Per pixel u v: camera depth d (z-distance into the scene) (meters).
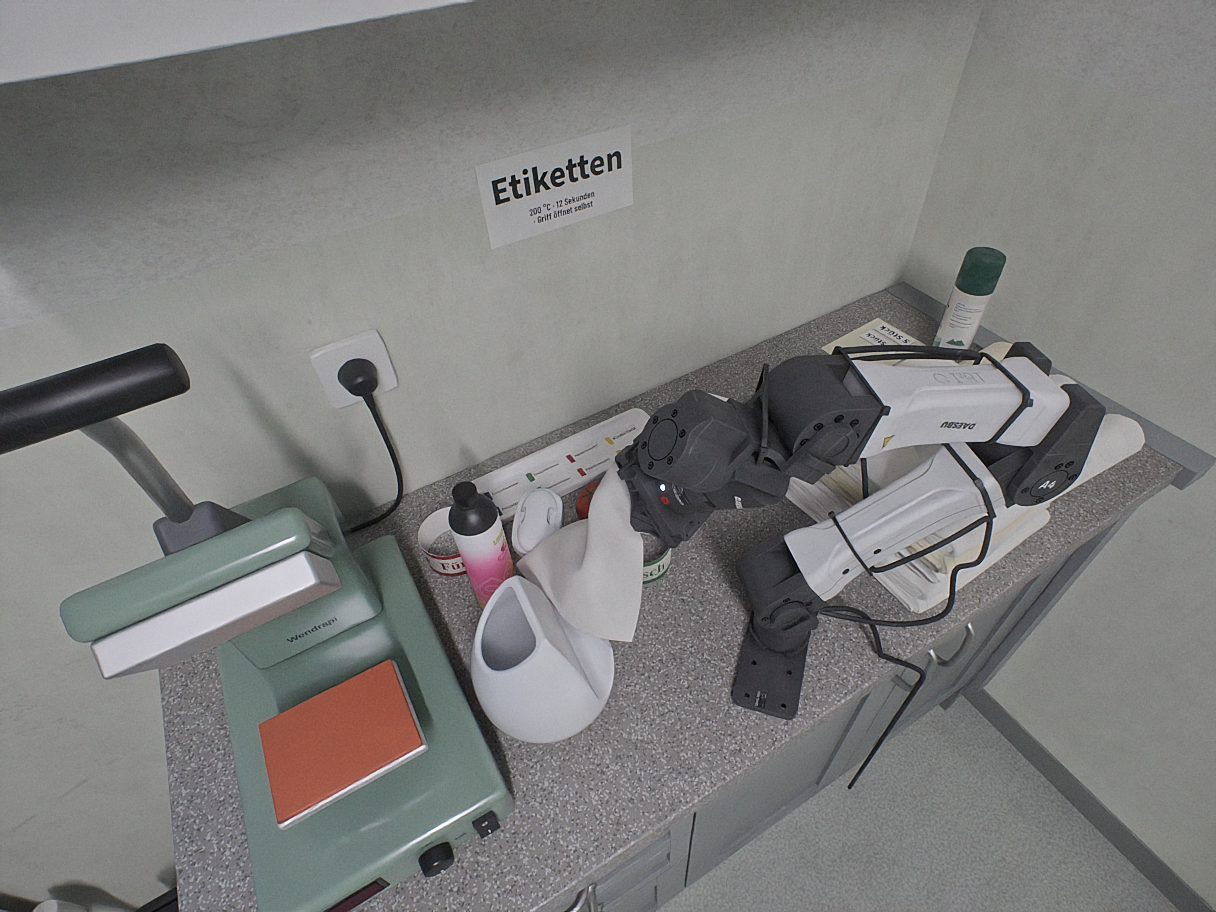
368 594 0.691
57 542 0.738
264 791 0.604
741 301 1.073
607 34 0.697
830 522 0.650
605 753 0.683
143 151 0.562
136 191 0.576
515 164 0.734
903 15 0.880
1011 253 1.052
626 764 0.675
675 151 0.831
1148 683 1.152
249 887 0.616
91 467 0.705
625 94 0.750
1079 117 0.892
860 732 1.136
